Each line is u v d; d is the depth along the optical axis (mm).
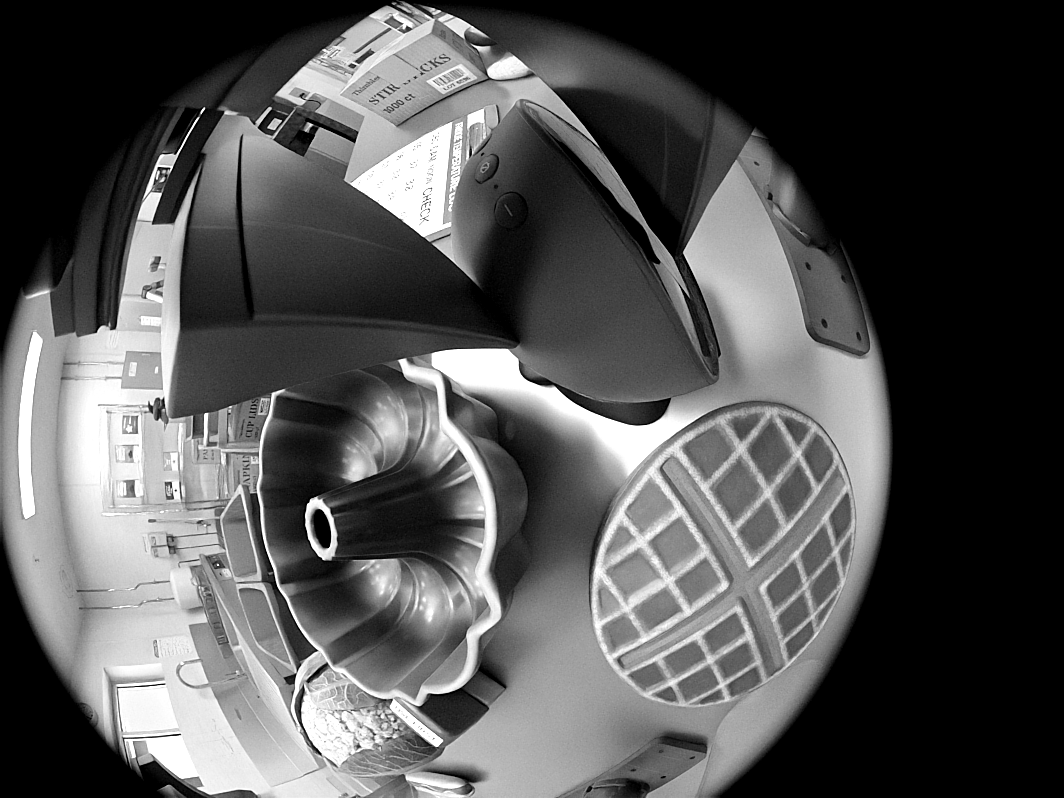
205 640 1553
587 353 66
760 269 86
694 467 106
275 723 971
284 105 658
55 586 565
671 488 114
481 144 54
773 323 89
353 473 310
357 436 298
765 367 98
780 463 75
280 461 277
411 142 273
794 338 78
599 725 147
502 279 66
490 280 69
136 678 804
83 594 1033
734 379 114
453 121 223
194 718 736
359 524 189
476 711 173
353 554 190
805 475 63
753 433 85
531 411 200
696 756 70
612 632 128
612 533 131
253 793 385
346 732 185
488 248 63
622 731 133
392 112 266
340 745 176
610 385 74
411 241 59
